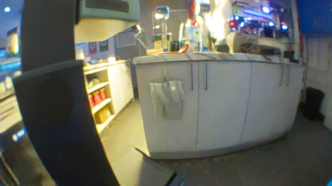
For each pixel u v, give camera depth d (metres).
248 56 0.693
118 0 0.302
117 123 1.779
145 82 0.824
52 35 0.173
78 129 0.239
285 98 0.754
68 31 0.208
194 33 1.399
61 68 0.193
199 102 0.832
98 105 1.432
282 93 0.746
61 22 0.185
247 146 0.982
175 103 0.759
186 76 0.791
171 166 0.978
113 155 1.111
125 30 3.161
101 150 0.298
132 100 2.683
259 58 0.685
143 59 0.763
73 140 0.226
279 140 0.916
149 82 0.822
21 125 0.325
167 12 0.933
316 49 0.807
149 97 0.851
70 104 0.221
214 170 0.861
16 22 0.892
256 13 0.668
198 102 0.837
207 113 0.849
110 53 3.390
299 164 0.494
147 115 0.890
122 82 2.103
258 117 0.827
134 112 2.148
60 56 0.203
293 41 1.241
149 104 0.865
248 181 0.650
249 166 0.784
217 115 0.848
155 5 2.926
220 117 0.851
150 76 0.810
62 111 0.203
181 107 0.839
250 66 0.728
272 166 0.668
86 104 0.259
